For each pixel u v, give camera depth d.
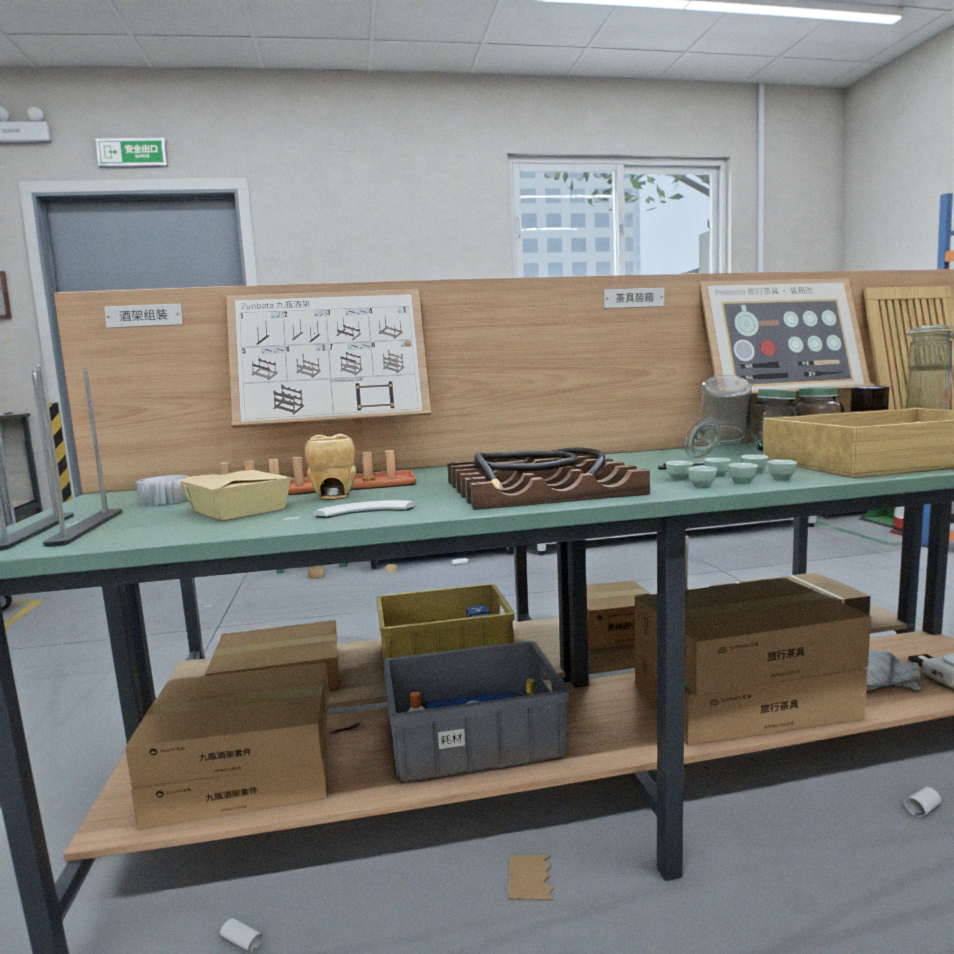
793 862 1.335
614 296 1.709
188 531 1.084
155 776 1.301
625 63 3.813
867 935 1.150
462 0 3.074
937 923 1.163
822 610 1.584
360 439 1.649
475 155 3.923
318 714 1.377
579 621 1.778
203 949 1.198
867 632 1.539
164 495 1.340
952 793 1.511
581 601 1.770
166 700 1.469
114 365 1.520
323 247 3.847
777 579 1.826
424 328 1.636
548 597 3.000
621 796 1.580
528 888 1.305
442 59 3.657
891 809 1.472
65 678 2.391
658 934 1.184
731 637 1.465
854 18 3.288
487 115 3.900
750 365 1.729
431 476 1.538
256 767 1.333
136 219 3.726
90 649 2.654
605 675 2.211
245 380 1.515
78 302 1.485
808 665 1.519
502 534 1.143
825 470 1.316
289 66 3.635
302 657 1.859
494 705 1.409
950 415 1.479
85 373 1.203
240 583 3.450
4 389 3.652
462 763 1.430
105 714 2.108
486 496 1.138
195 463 1.586
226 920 1.264
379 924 1.240
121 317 1.505
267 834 1.508
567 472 1.280
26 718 2.102
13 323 3.610
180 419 1.564
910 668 1.733
